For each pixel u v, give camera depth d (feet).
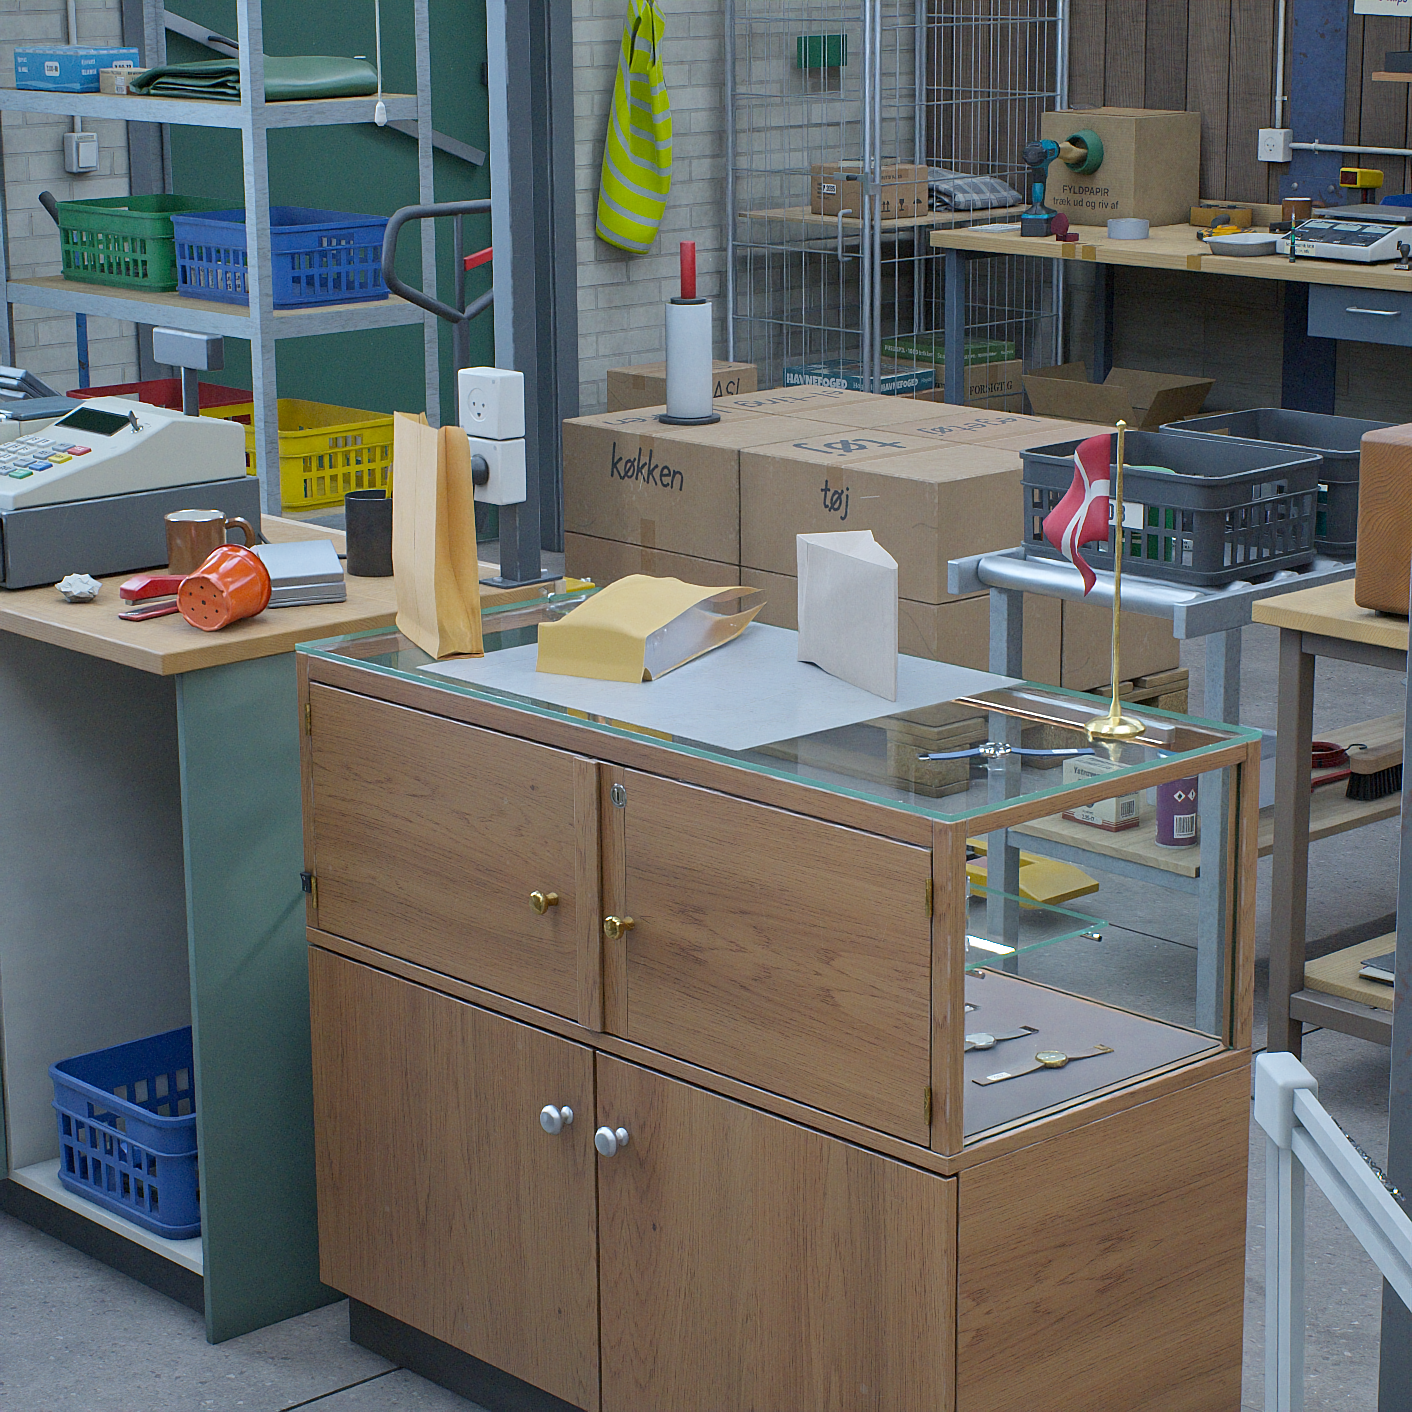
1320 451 17.948
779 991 11.713
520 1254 13.093
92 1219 14.806
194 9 28.551
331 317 22.650
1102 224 30.427
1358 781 18.860
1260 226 30.333
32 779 14.976
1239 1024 12.210
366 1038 13.623
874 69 29.978
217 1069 14.001
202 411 23.912
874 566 12.434
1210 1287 12.357
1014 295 32.583
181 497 15.036
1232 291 30.877
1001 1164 11.424
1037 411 30.471
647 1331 12.583
